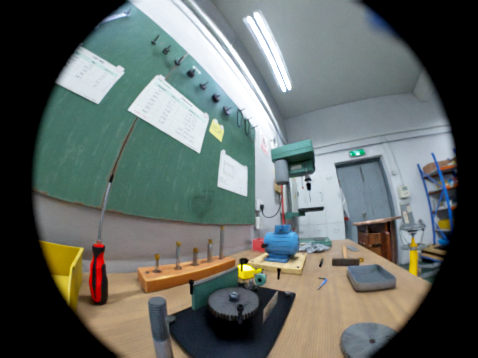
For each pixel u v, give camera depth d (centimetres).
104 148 19.1
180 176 38.7
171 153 36.6
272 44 103.2
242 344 8.2
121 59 18.8
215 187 52.9
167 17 31.4
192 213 40.7
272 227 115.0
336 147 225.1
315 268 33.8
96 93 15.3
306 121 282.0
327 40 115.2
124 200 22.8
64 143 10.6
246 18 75.2
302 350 6.8
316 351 6.1
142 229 27.5
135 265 23.0
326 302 15.4
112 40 13.8
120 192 22.1
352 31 84.0
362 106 202.2
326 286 21.2
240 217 65.8
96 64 12.8
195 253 31.7
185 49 45.4
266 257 43.9
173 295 17.7
